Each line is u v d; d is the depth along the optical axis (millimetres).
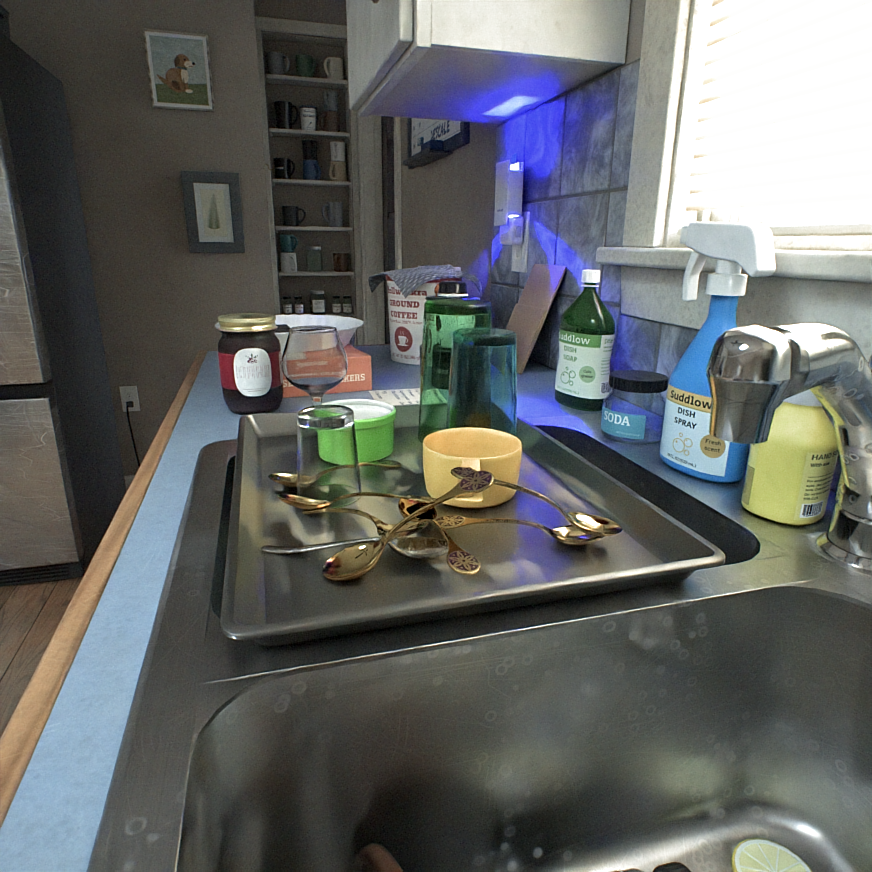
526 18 811
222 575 475
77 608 387
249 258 2725
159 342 2724
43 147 2030
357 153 2991
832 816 429
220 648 345
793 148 630
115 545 467
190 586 406
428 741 367
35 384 1917
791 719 438
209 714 297
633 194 843
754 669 430
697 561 395
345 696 344
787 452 490
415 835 382
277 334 903
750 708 438
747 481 526
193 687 315
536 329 1073
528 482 584
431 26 782
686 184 793
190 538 471
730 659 421
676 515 585
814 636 421
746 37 678
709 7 734
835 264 524
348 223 3193
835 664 417
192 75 2449
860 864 409
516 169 1167
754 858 424
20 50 1887
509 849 407
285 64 2905
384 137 2868
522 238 1195
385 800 369
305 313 3267
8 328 1811
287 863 354
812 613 419
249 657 338
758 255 530
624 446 698
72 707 306
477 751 379
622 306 891
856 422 369
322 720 343
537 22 816
